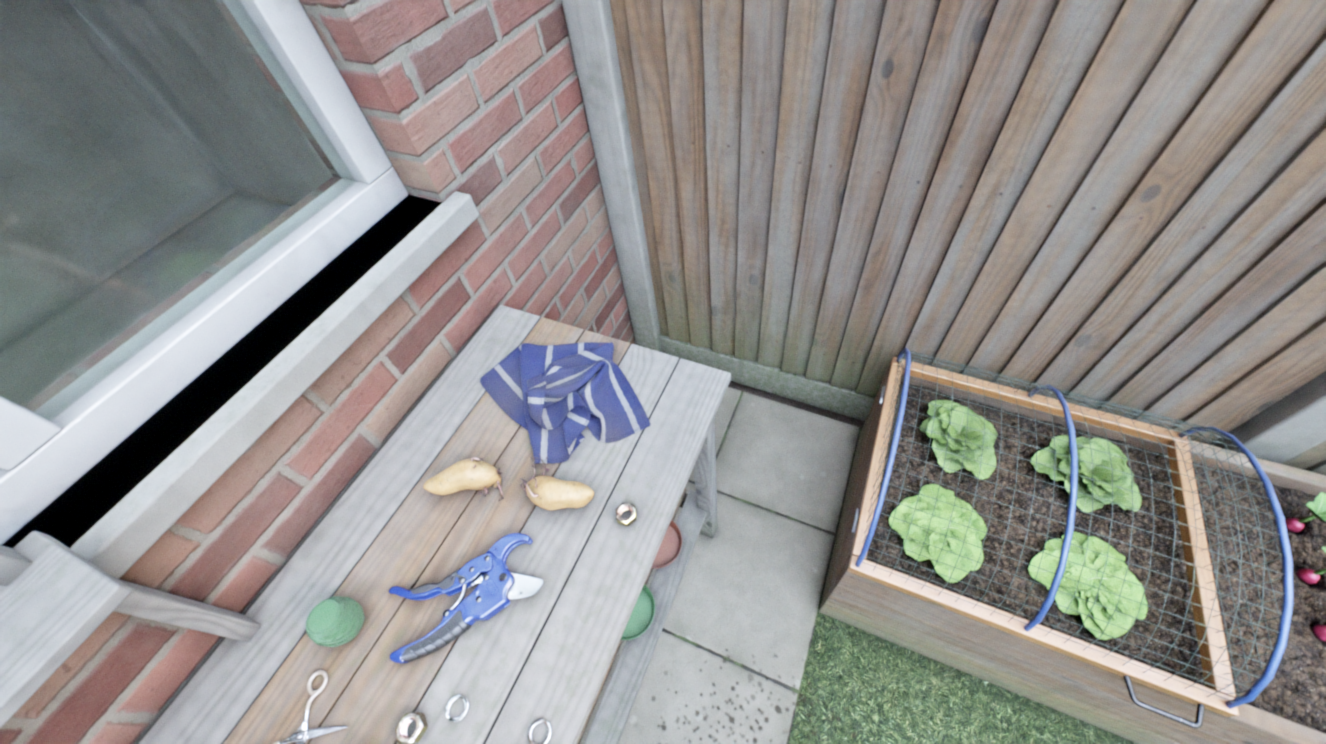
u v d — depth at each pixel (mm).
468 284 1076
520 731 680
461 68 915
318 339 766
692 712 1378
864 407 1815
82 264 1605
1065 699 1240
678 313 1839
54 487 622
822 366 1750
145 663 694
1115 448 1273
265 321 794
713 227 1465
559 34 1132
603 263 1609
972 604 1067
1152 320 1167
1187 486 1189
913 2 901
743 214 1389
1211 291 1075
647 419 957
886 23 935
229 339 757
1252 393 1210
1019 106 953
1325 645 1050
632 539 825
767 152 1230
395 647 750
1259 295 1043
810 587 1549
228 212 1849
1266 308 1061
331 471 887
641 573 792
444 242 939
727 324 1780
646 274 1696
